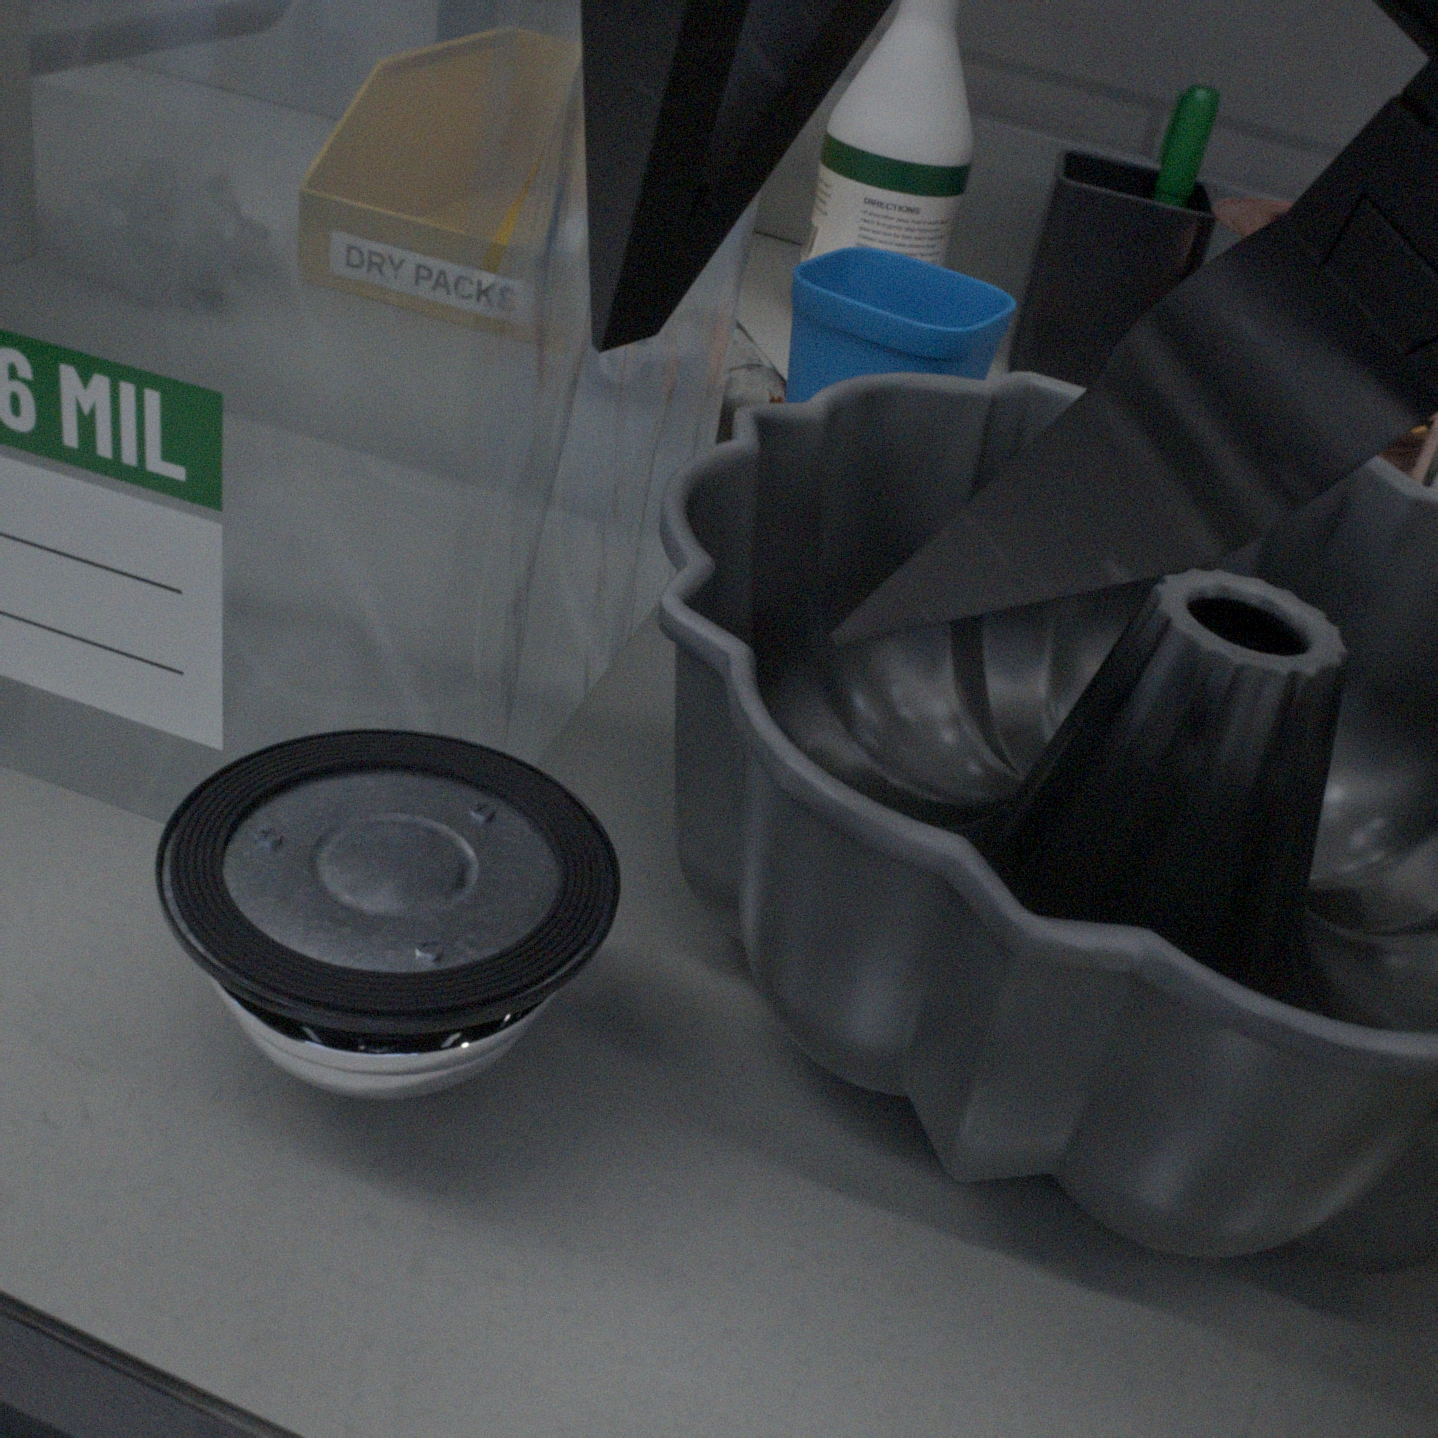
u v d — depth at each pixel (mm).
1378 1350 300
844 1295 291
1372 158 112
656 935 367
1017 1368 283
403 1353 264
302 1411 252
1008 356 745
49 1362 260
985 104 820
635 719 441
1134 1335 294
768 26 172
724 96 176
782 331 740
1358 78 756
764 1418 266
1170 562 137
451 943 275
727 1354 276
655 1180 306
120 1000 319
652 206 172
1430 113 109
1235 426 118
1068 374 734
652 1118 319
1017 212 820
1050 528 147
